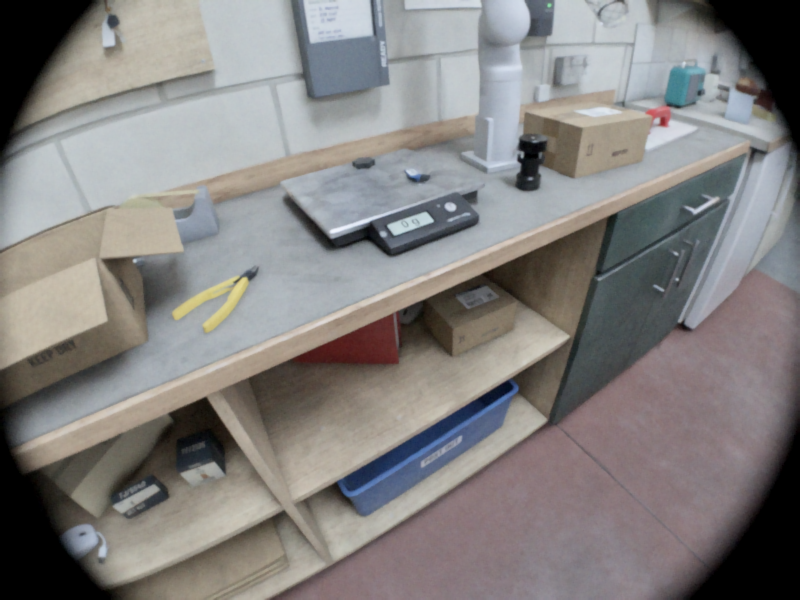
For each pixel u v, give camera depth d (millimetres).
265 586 856
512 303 939
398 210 610
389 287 511
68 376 413
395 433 782
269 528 911
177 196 766
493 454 1112
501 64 733
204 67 669
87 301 343
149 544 611
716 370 1386
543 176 792
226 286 530
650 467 1118
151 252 417
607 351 1109
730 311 1647
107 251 398
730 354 1441
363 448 760
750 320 1583
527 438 1256
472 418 997
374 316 505
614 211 708
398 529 1054
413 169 732
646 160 847
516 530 1021
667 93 1308
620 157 799
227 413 481
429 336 1007
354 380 906
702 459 1107
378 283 520
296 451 764
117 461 689
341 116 884
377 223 584
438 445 972
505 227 621
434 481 1060
